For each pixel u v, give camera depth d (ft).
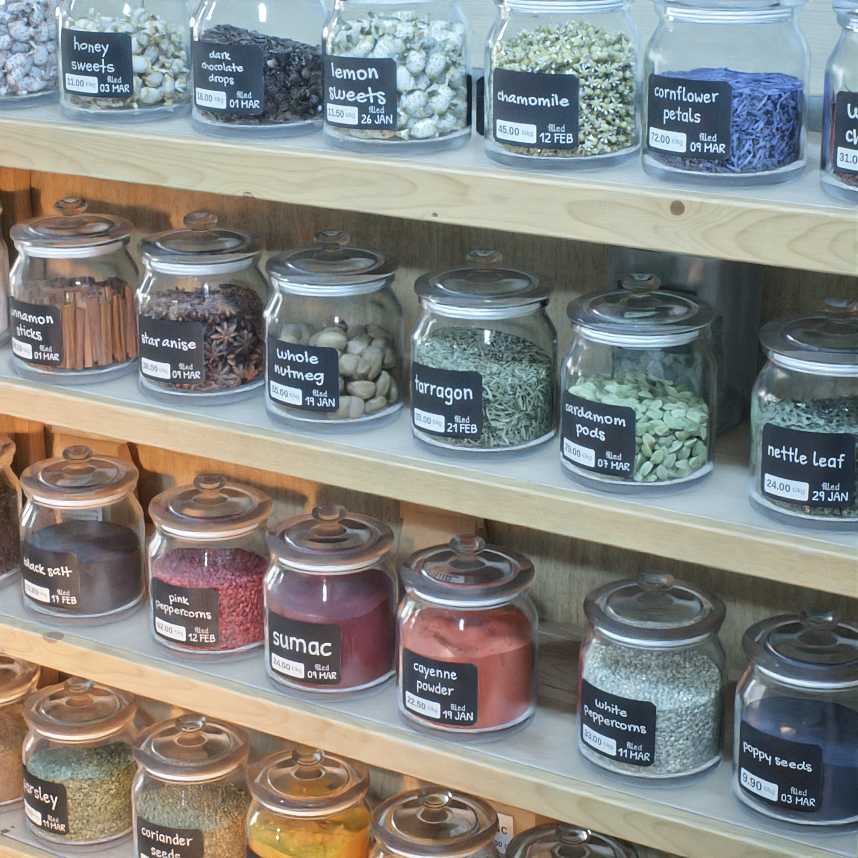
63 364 6.474
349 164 5.559
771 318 6.040
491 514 5.571
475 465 5.686
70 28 6.258
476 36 6.006
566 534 5.452
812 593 6.179
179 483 7.521
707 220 5.002
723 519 5.256
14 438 7.796
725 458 5.700
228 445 6.041
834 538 5.116
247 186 5.773
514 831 6.636
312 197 5.655
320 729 6.105
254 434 5.982
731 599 6.341
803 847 5.317
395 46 5.507
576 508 5.413
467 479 5.592
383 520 7.032
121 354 6.517
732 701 6.140
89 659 6.589
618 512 5.344
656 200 5.067
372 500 7.038
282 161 5.683
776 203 4.921
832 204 4.905
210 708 6.339
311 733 6.129
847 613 6.128
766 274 6.015
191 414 6.164
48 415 6.430
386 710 6.130
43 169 6.194
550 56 5.270
